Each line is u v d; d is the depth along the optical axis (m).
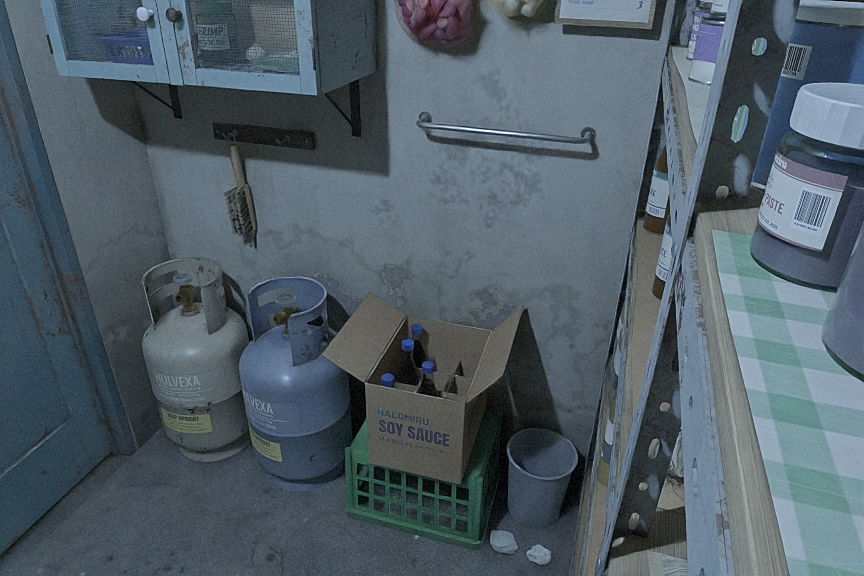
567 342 1.583
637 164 1.315
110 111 1.587
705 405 0.256
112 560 1.557
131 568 1.538
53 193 1.463
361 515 1.672
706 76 0.786
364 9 1.283
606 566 0.587
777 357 0.255
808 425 0.218
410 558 1.581
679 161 0.557
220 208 1.748
